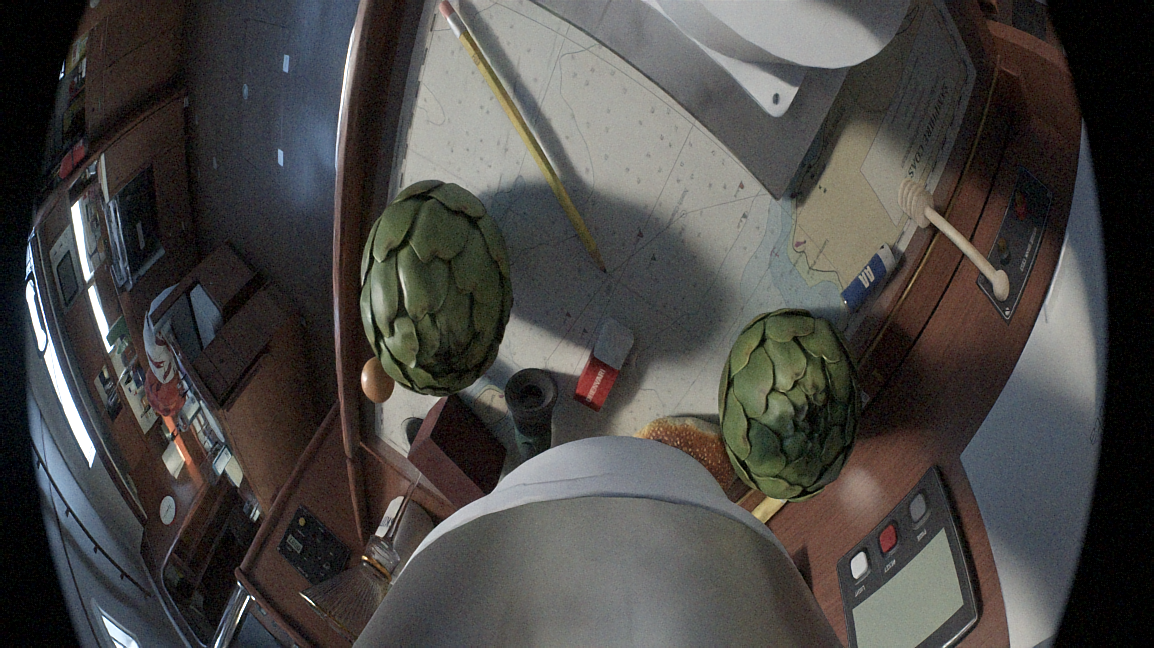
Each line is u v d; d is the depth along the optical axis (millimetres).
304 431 1952
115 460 836
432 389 174
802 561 245
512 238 236
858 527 199
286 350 1534
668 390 267
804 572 237
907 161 141
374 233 165
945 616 78
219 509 2153
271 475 1484
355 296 285
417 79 195
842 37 72
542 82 186
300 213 1282
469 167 218
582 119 192
